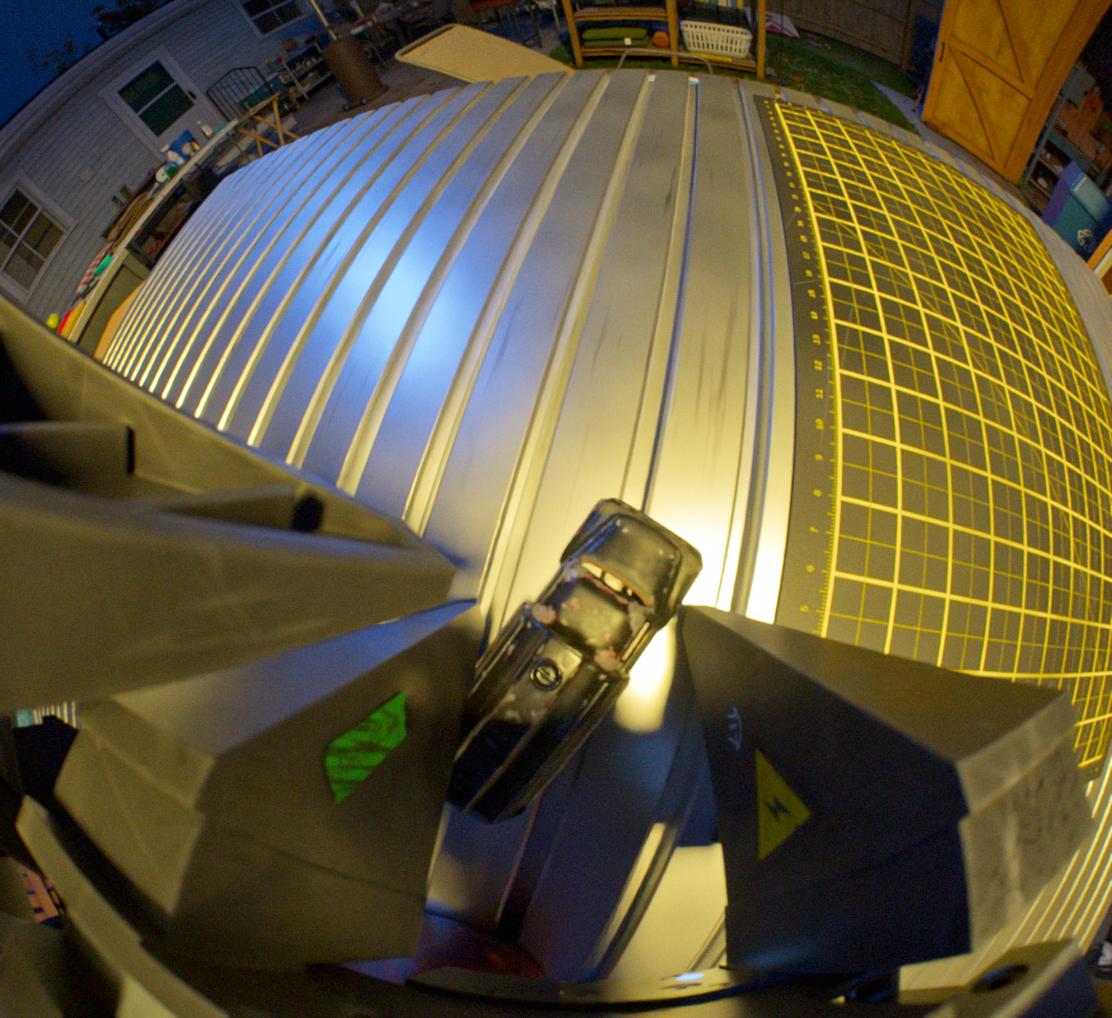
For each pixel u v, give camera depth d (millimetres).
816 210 143
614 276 155
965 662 85
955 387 108
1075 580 69
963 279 116
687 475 127
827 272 133
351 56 1974
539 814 118
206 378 207
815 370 124
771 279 141
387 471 152
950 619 91
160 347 251
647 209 164
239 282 234
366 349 174
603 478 133
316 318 198
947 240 123
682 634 115
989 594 88
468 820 111
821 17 1643
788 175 153
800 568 109
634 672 115
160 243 2614
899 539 103
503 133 213
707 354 137
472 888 103
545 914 96
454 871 106
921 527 102
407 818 54
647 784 104
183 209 2734
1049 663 67
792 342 131
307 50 2851
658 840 107
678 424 132
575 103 212
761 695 56
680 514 124
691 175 182
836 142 156
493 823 85
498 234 178
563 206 175
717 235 151
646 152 178
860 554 105
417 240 191
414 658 65
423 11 3074
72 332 502
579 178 180
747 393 131
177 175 1419
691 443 130
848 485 112
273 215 259
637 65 1784
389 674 55
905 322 120
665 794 112
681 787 111
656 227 159
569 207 174
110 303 592
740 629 72
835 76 1478
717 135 175
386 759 51
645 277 152
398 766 54
